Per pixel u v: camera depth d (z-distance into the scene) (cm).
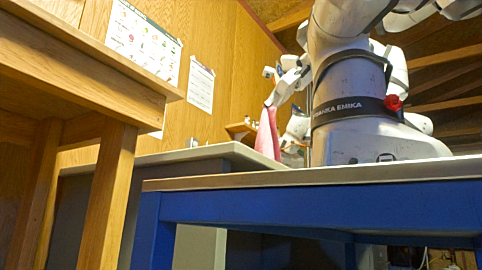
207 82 183.5
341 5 47.4
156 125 70.9
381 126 40.8
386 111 42.8
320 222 26.8
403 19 78.1
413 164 23.9
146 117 68.8
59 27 52.0
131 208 81.5
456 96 461.0
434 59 296.4
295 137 135.3
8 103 85.7
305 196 28.2
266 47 256.2
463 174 21.9
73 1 119.5
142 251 37.7
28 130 94.9
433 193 22.8
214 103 186.9
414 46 337.4
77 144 88.9
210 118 181.8
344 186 26.6
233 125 188.9
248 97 222.1
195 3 183.4
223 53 201.8
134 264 37.8
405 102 451.0
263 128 94.6
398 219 23.6
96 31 126.4
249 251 190.8
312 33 57.2
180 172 74.4
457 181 23.1
